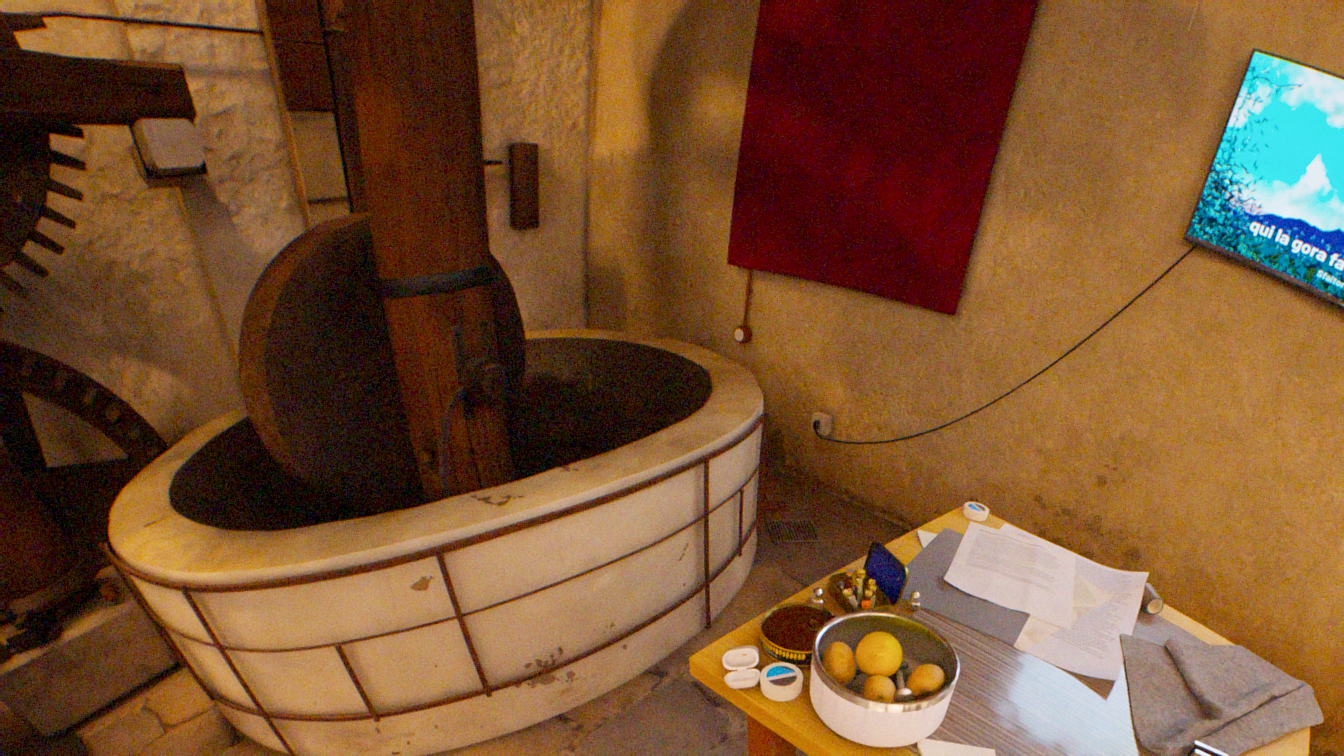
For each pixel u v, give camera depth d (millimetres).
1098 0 1009
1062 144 1359
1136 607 998
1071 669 837
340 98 988
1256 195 1171
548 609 1237
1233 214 1236
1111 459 1959
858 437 2413
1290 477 1674
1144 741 762
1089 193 1431
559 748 1373
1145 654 916
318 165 1079
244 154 907
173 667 1089
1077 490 2093
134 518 718
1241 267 1369
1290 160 1064
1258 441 1664
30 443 749
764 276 2122
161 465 878
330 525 864
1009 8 1079
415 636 1032
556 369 2092
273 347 911
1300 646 1972
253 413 1020
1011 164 1466
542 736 1380
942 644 692
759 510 1962
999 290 1769
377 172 798
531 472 2035
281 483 1317
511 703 1313
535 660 1292
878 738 632
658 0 1396
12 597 634
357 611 913
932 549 986
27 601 662
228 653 840
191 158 650
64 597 744
